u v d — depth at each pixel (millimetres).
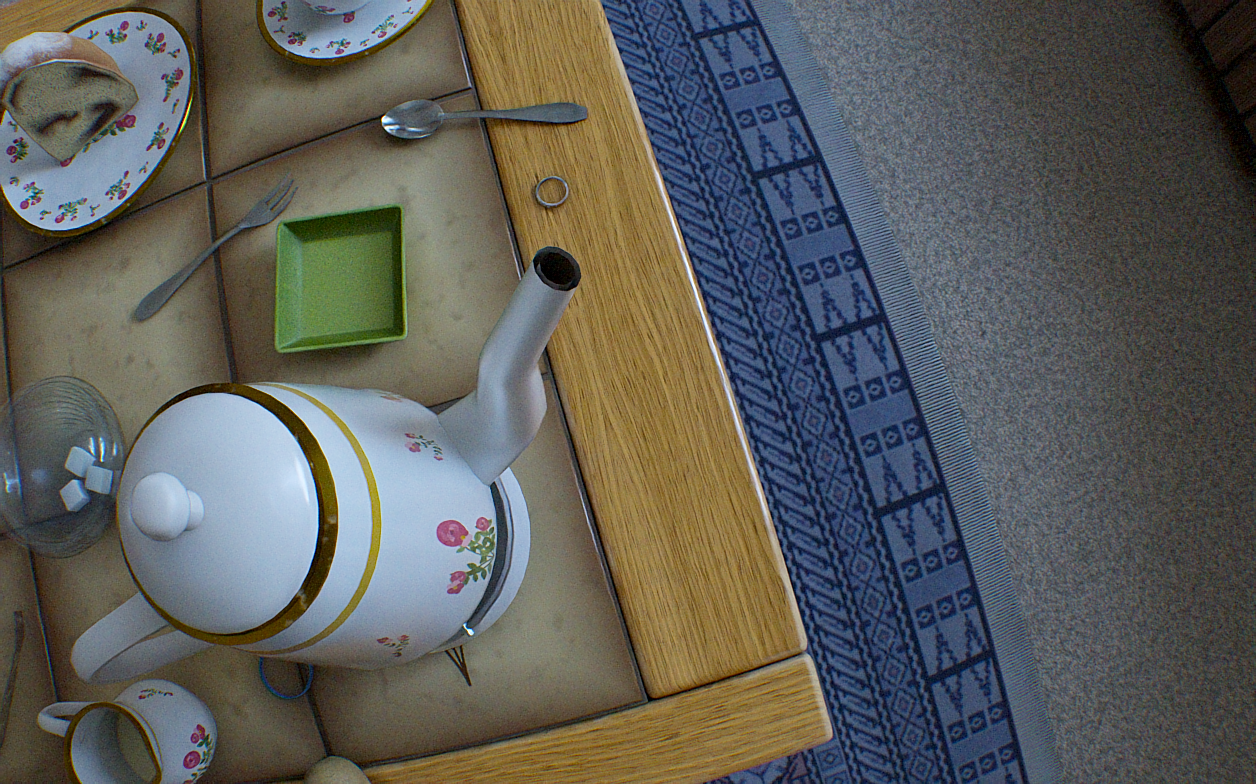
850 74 1182
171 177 555
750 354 1093
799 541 1045
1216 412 1071
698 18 1195
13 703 479
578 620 492
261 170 554
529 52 567
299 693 483
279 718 479
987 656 1007
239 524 219
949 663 1007
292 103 564
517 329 275
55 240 548
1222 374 1083
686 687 484
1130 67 1190
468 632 426
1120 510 1047
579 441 514
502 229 541
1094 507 1049
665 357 522
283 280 520
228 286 537
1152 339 1096
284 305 517
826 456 1065
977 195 1142
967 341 1100
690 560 498
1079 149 1158
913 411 1075
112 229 549
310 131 559
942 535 1042
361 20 567
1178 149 1159
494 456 367
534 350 284
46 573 498
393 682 485
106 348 530
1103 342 1096
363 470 264
